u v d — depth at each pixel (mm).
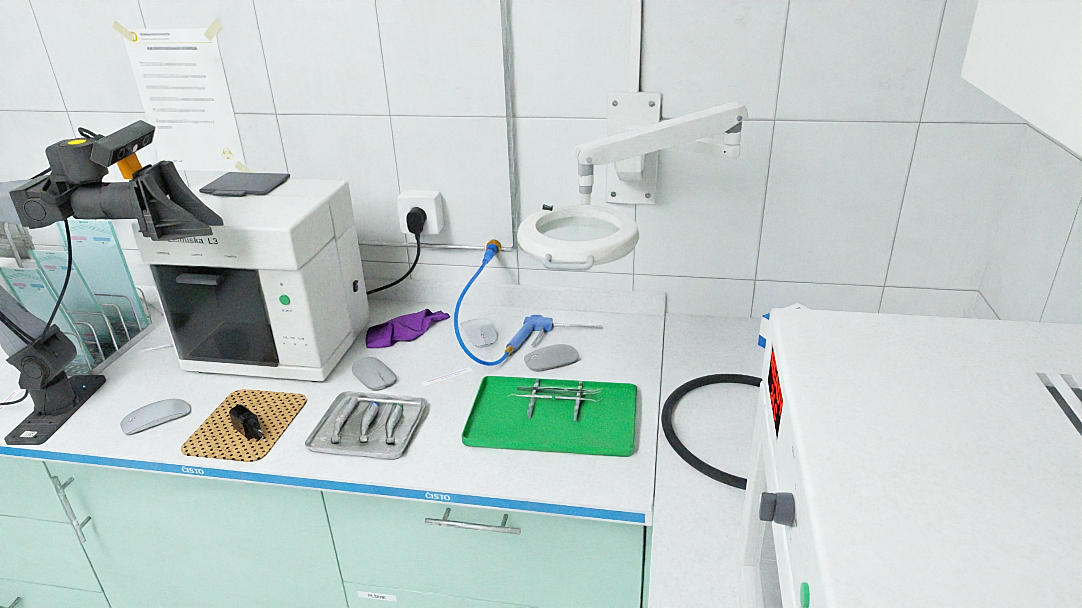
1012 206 1323
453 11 1372
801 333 733
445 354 1473
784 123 1361
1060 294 1144
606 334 1520
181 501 1318
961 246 1411
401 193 1547
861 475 552
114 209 1116
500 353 1470
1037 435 585
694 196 1458
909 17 1243
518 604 1289
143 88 1559
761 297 1537
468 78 1427
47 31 1538
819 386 653
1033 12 575
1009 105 608
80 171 1091
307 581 1363
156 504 1335
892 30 1256
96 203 1113
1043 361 676
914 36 1255
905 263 1447
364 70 1456
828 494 536
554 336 1520
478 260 1615
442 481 1148
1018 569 471
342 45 1440
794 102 1340
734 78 1339
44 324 1285
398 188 1567
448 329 1560
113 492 1341
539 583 1251
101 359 1493
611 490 1117
